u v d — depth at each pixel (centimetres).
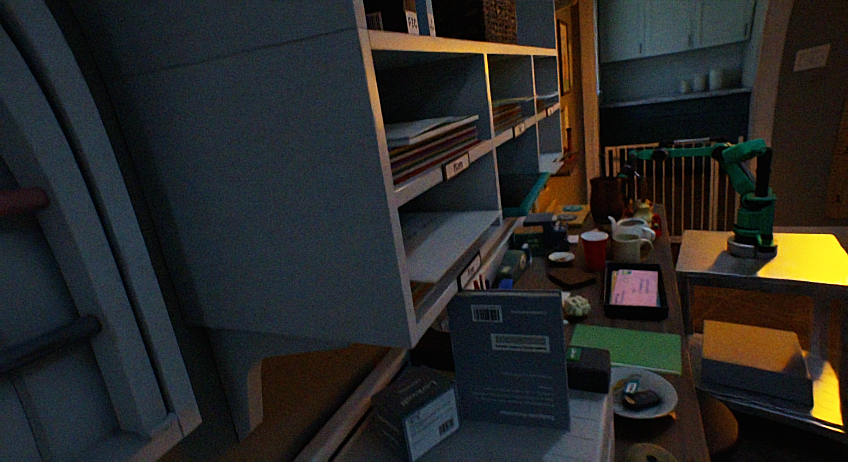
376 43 33.6
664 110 523.3
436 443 62.8
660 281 129.3
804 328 231.5
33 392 37.5
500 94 85.4
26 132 33.2
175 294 48.4
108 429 41.8
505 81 84.3
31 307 37.0
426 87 60.6
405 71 61.1
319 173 36.3
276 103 35.8
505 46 65.9
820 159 301.8
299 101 34.9
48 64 34.1
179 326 48.8
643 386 89.2
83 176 36.4
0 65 32.6
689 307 206.8
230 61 36.3
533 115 84.1
